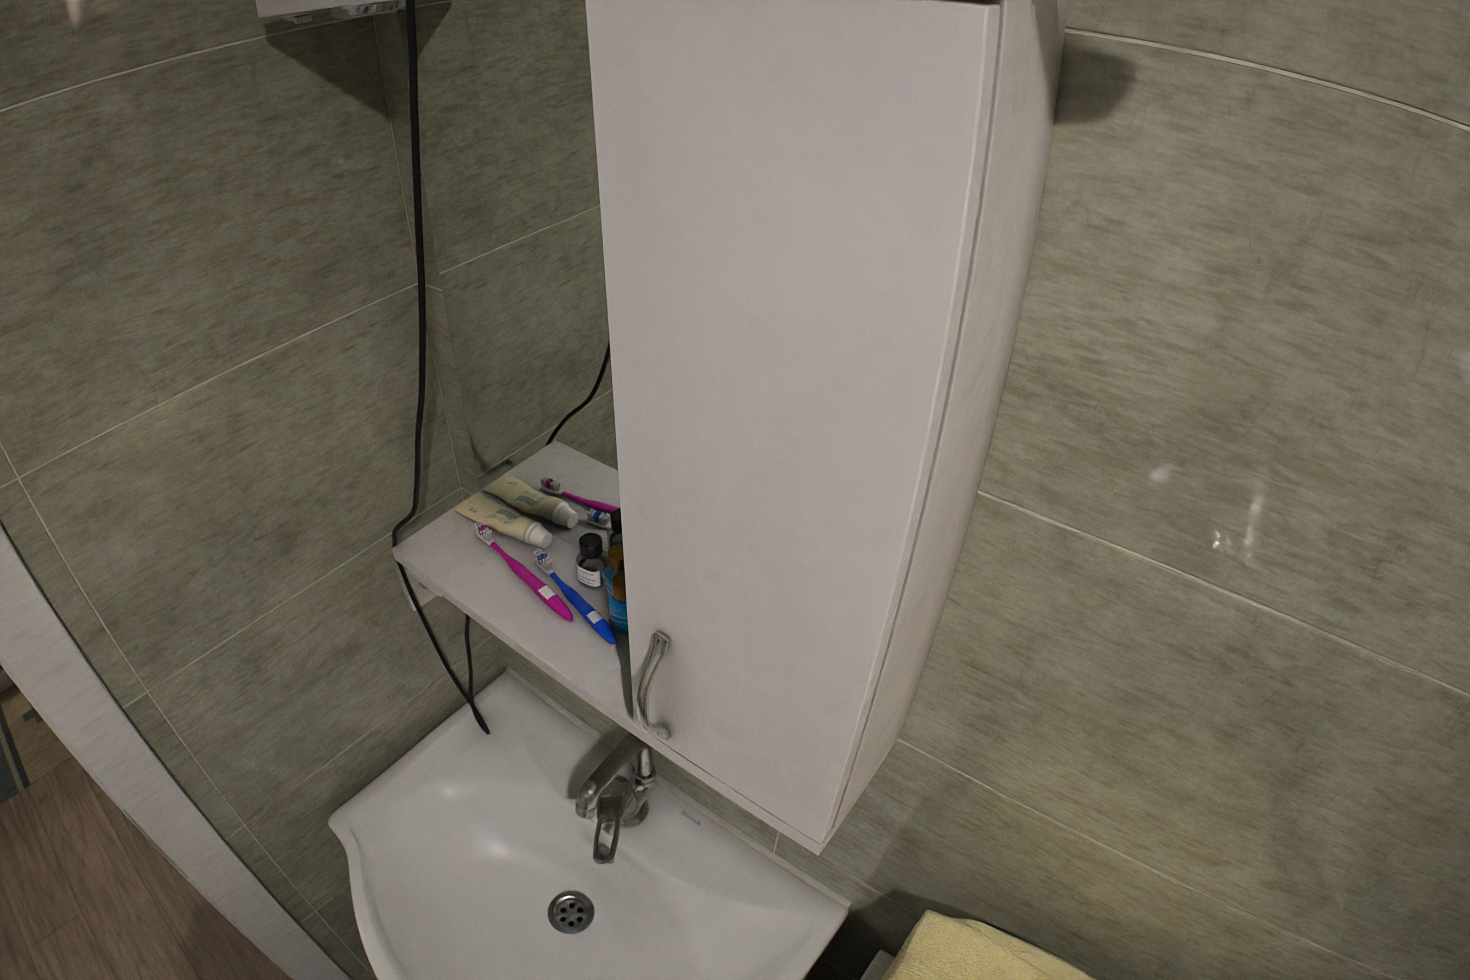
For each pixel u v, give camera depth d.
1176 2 0.291
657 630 0.577
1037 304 0.418
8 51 0.485
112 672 0.726
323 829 1.052
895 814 0.718
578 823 1.024
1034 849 0.600
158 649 0.763
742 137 0.338
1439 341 0.256
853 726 0.468
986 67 0.254
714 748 0.601
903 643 0.476
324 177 0.746
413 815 1.050
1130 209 0.355
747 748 0.567
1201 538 0.396
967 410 0.386
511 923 0.983
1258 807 0.419
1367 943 0.364
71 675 0.674
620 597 0.750
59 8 0.503
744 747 0.569
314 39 0.683
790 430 0.399
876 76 0.282
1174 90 0.312
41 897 1.601
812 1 0.284
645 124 0.372
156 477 0.709
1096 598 0.466
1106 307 0.388
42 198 0.548
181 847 0.838
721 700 0.561
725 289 0.387
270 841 0.976
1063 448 0.443
